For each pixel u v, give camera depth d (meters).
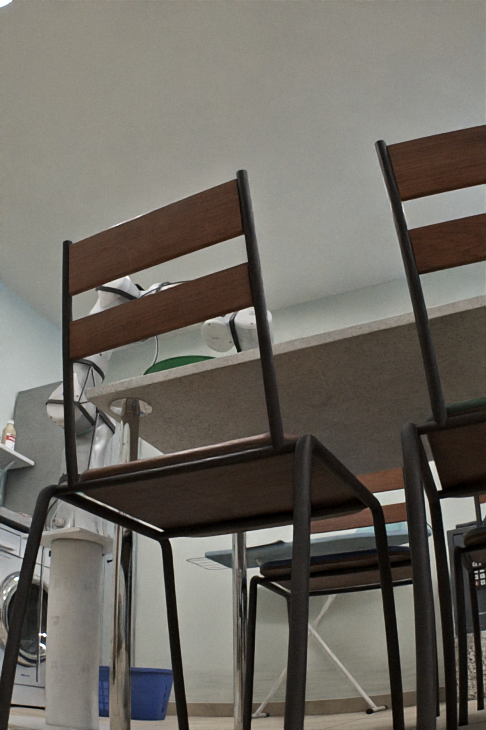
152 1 2.287
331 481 0.967
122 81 2.655
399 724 0.919
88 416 1.755
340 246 3.689
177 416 1.383
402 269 3.872
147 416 1.382
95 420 1.771
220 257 3.773
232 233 0.939
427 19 2.330
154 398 1.309
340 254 3.752
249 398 1.313
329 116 2.853
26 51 2.455
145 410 1.348
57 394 1.761
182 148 3.029
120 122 2.868
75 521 1.623
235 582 1.633
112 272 1.026
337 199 3.349
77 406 1.714
